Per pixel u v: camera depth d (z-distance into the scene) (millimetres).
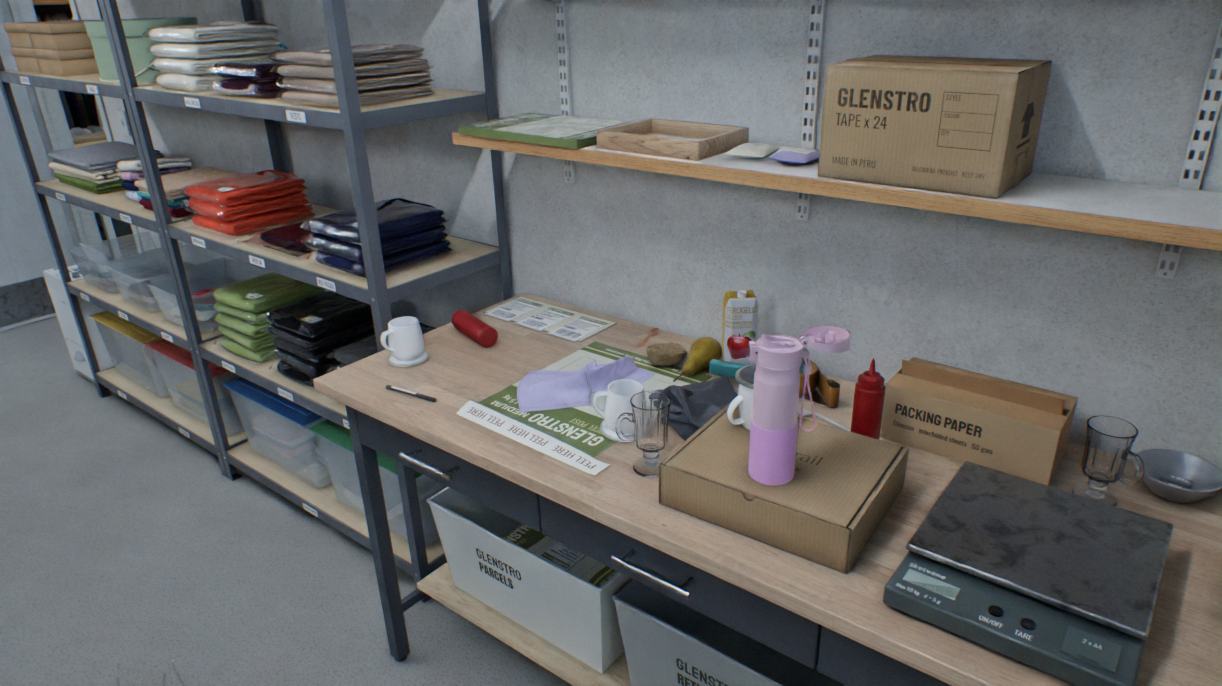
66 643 2386
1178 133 1352
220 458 3165
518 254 2453
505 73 2238
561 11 2050
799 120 1756
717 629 2119
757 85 1789
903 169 1394
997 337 1650
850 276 1805
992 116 1280
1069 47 1406
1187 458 1475
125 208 2996
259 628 2426
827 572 1268
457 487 1785
